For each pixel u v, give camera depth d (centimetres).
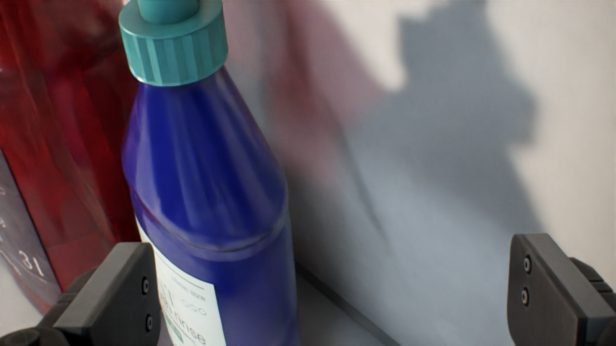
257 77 41.6
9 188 35.5
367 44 32.3
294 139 41.7
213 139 28.3
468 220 32.7
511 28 25.5
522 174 28.6
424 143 32.5
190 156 28.3
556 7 23.6
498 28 26.0
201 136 28.2
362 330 45.2
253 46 40.3
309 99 38.3
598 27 22.8
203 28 26.3
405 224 36.9
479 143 29.7
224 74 29.2
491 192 30.5
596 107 24.3
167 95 27.9
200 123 28.1
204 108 28.2
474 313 35.8
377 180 36.9
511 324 13.5
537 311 11.8
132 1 28.2
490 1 25.7
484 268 33.4
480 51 27.2
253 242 29.5
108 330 10.7
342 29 33.2
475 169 30.6
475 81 28.2
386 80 32.5
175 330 37.8
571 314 10.1
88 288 11.2
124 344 11.6
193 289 31.9
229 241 29.0
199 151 28.3
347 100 35.6
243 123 29.4
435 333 39.7
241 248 29.6
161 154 28.9
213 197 28.6
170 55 26.3
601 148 24.9
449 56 28.6
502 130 28.3
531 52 25.3
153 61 26.5
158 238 32.0
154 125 28.7
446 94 29.8
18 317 47.3
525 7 24.6
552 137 26.4
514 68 26.3
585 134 25.2
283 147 43.2
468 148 30.4
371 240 40.3
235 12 40.0
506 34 25.8
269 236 30.6
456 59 28.4
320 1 33.5
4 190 35.9
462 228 33.3
